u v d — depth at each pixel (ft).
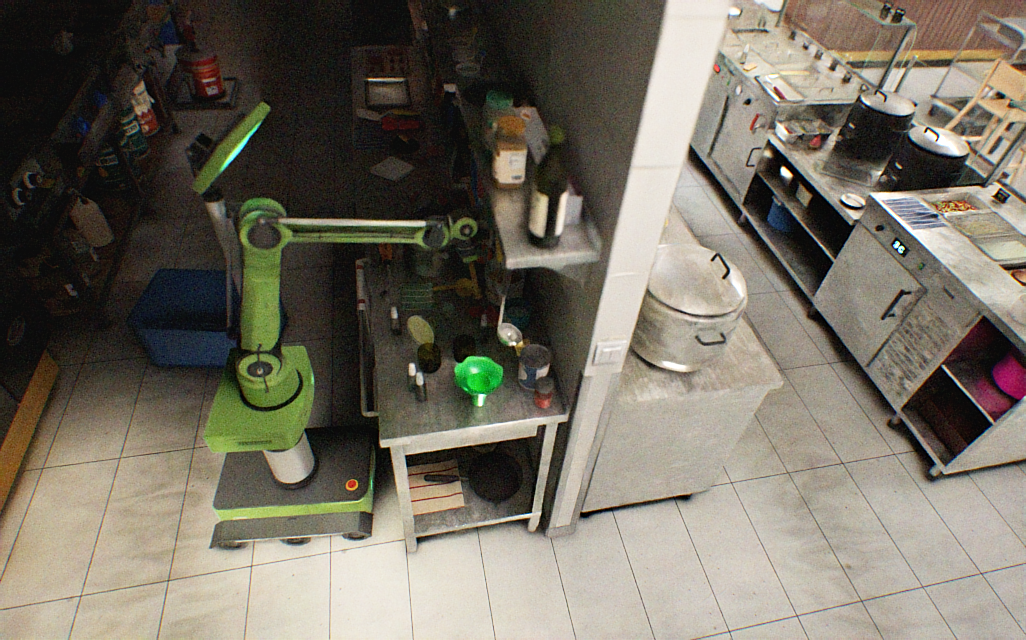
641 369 6.734
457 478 8.000
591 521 8.551
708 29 3.509
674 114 3.874
